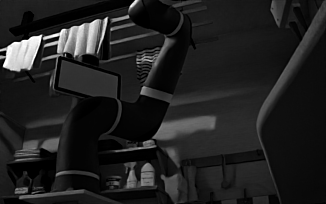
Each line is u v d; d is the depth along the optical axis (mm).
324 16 416
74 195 1117
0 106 3929
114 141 2926
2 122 3344
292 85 546
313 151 781
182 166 2689
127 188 2631
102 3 2724
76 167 1228
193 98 3044
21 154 3199
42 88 3802
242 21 3063
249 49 3046
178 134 2941
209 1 2884
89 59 1547
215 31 3206
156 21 1284
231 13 2987
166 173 2789
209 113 2919
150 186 2568
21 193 3064
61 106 3579
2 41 3468
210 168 2695
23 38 2959
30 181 3123
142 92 1381
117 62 3566
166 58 1354
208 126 2868
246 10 2940
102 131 1296
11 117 3781
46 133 3491
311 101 586
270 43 2989
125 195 2723
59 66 1419
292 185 1017
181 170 2691
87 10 2792
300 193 1098
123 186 2791
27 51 2505
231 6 2914
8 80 4076
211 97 2980
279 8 977
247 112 2787
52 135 3450
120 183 2807
